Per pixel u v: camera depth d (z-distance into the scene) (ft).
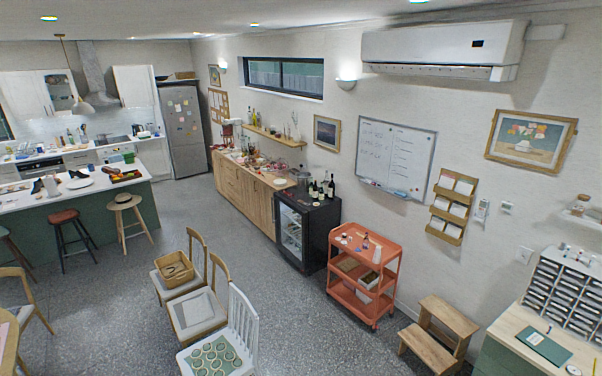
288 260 12.284
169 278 8.681
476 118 6.479
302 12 6.064
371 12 6.425
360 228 9.706
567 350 5.235
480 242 7.105
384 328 9.233
